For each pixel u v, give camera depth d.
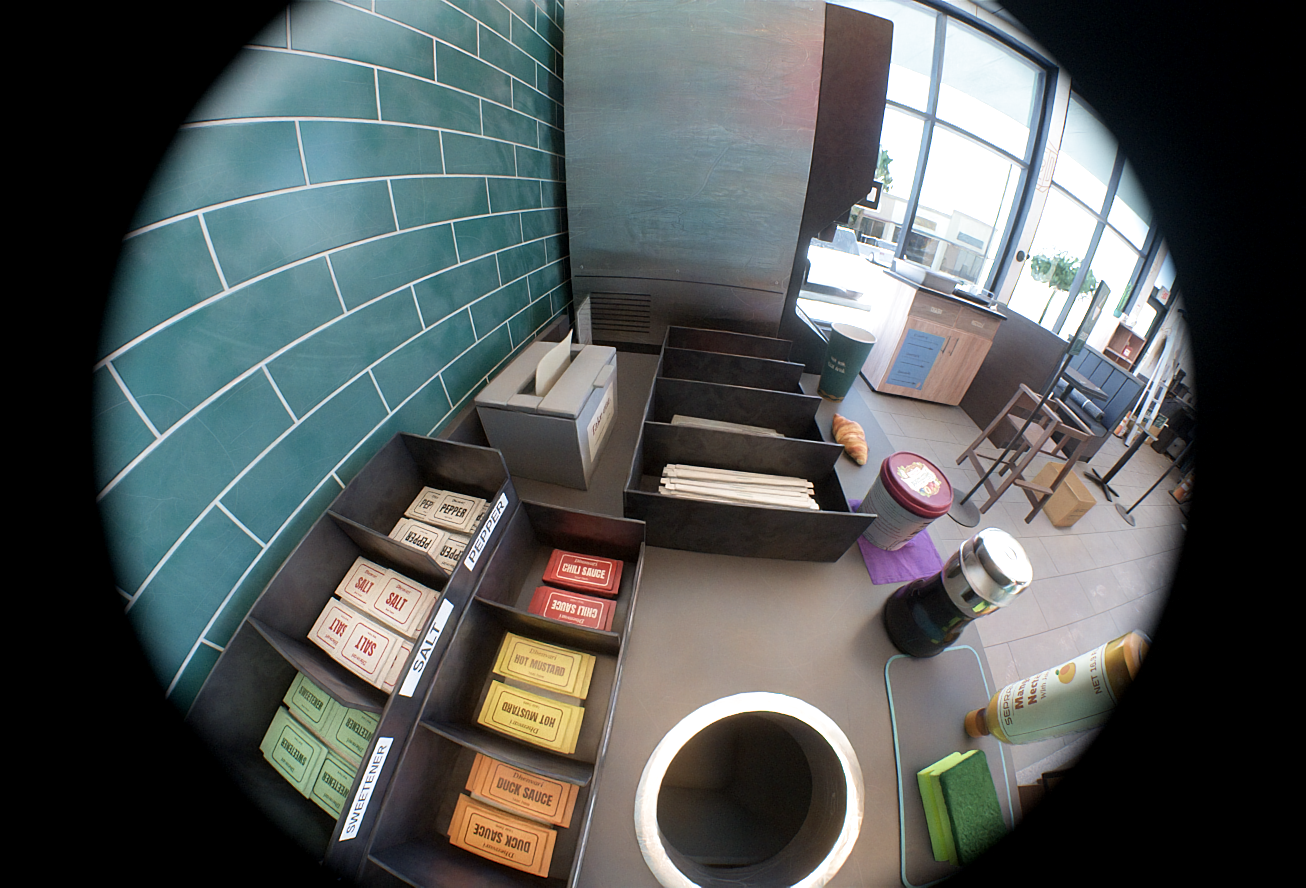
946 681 0.214
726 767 0.575
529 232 0.553
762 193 0.534
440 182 0.303
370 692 0.147
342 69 0.120
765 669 0.267
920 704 0.203
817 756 0.210
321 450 0.224
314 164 0.147
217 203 0.085
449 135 0.283
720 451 0.429
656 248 0.648
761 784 0.426
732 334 0.682
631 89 0.435
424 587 0.218
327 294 0.206
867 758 0.175
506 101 0.355
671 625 0.310
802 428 0.524
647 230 0.625
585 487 0.456
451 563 0.259
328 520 0.203
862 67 0.318
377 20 0.114
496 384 0.417
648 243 0.644
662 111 0.459
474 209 0.383
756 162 0.497
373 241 0.241
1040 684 0.110
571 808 0.147
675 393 0.524
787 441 0.399
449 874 0.074
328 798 0.076
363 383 0.269
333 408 0.235
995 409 1.856
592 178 0.565
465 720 0.201
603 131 0.498
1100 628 0.572
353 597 0.198
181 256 0.073
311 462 0.213
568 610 0.296
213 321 0.109
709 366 0.612
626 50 0.381
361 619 0.182
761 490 0.409
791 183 0.508
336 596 0.202
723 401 0.518
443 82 0.232
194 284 0.088
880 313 2.268
